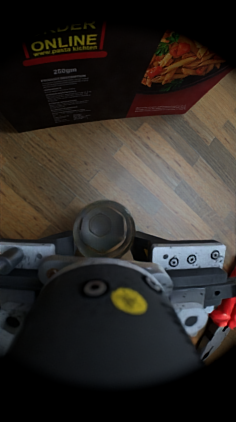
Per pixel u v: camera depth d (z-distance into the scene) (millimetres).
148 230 197
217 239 211
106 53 98
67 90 128
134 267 58
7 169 175
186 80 137
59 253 128
